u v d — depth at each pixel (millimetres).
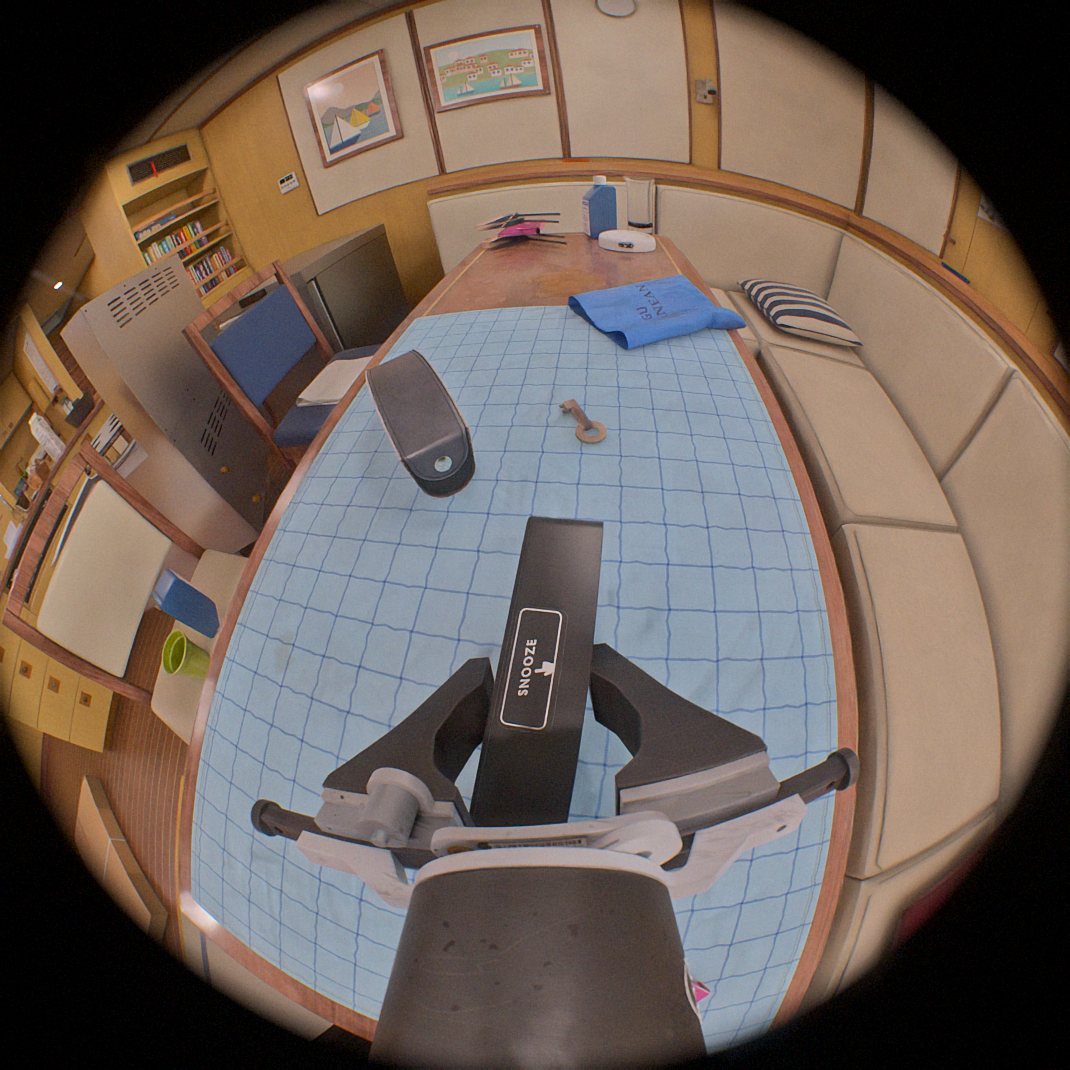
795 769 145
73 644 284
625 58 543
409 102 775
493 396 353
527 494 279
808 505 245
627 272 542
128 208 478
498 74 668
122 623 426
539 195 1024
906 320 597
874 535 525
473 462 271
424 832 66
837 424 699
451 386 374
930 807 209
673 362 362
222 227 1157
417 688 206
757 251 1014
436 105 798
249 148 778
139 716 814
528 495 278
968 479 456
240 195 1024
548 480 284
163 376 564
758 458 275
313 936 98
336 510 295
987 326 304
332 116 756
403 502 289
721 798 63
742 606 210
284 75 446
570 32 455
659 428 305
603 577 235
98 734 625
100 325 299
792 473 264
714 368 352
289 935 94
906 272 518
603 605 224
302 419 887
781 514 242
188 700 456
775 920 87
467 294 538
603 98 745
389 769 73
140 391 467
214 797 154
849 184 681
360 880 132
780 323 887
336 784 78
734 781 67
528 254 654
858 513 567
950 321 406
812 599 202
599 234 691
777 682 178
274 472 1496
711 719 89
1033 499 224
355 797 74
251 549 1247
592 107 793
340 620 236
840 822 115
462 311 495
